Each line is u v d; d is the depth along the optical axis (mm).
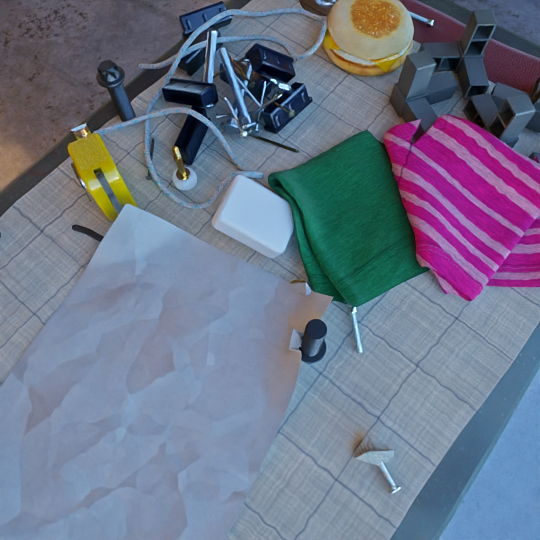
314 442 360
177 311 400
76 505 343
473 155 430
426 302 402
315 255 403
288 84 498
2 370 383
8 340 392
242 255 422
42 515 341
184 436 361
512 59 515
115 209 392
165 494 346
